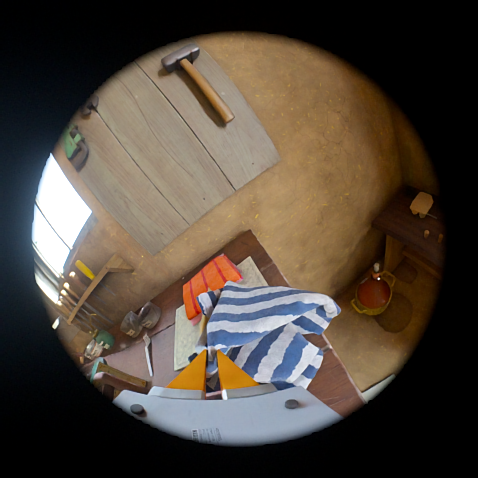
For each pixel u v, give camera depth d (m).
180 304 0.408
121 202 0.378
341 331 0.714
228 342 0.149
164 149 0.348
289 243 0.597
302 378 0.128
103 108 0.239
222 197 0.442
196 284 0.386
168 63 0.205
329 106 0.379
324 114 0.393
